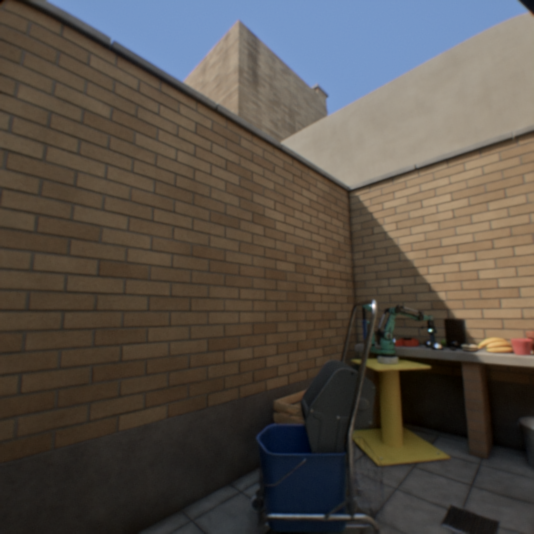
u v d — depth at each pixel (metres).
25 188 1.052
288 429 1.367
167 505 1.304
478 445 1.797
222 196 1.749
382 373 2.033
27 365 1.004
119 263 1.272
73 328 1.121
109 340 1.209
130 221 1.327
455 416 2.143
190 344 1.487
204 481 1.454
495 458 1.769
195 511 1.338
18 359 0.988
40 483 0.990
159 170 1.460
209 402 1.528
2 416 0.941
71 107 1.192
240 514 1.317
